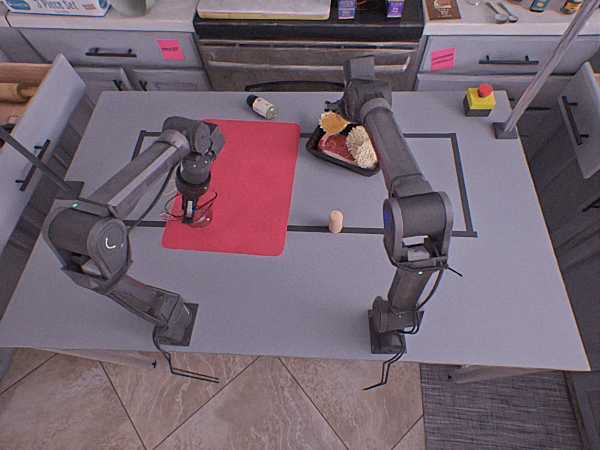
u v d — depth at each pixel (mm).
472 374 1230
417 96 1151
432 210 474
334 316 834
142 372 1534
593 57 1216
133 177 549
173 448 1400
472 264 880
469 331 807
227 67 1234
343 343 806
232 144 1087
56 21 1217
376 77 1291
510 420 1395
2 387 1532
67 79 1225
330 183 1009
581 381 1281
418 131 1083
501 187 979
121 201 520
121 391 1503
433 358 784
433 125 1092
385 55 1208
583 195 1316
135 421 1449
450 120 1098
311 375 1500
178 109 1168
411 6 1160
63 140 1712
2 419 1476
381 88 634
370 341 800
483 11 1131
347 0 1094
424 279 530
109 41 1284
